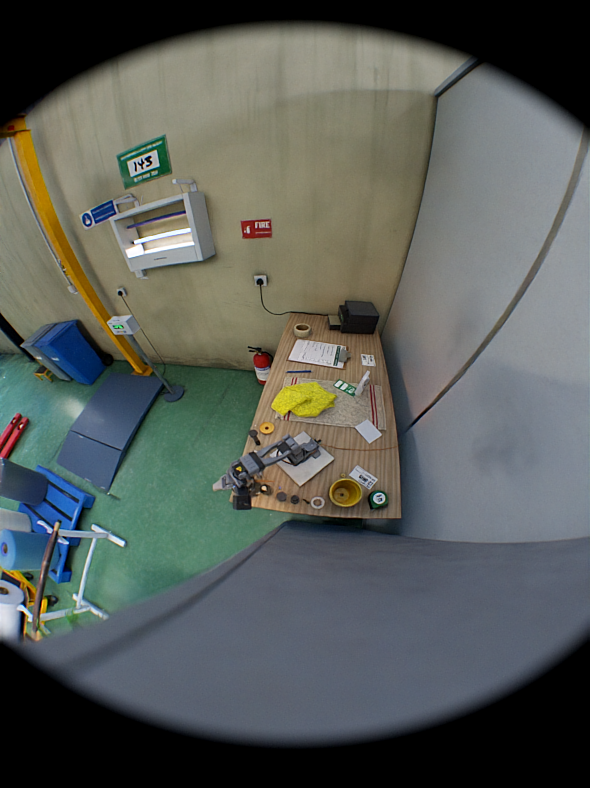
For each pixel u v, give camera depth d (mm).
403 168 621
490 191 299
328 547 316
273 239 1119
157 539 1136
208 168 716
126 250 1006
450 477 546
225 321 1759
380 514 619
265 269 1311
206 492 1435
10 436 1528
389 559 213
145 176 701
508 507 290
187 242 1115
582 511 124
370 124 442
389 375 1345
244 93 316
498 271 383
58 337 1564
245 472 472
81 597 561
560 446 213
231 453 1669
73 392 2108
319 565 182
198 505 1359
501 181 241
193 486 1460
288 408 889
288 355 1164
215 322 1780
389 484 692
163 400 2037
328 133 524
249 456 495
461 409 568
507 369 387
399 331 1213
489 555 149
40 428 1686
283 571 148
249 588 97
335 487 659
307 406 900
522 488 274
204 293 1524
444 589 86
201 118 429
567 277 186
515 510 268
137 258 1058
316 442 742
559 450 213
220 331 1868
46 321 1918
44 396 2051
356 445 808
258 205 930
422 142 461
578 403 189
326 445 789
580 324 180
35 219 709
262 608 71
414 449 844
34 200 476
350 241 1067
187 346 2101
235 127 503
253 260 1259
